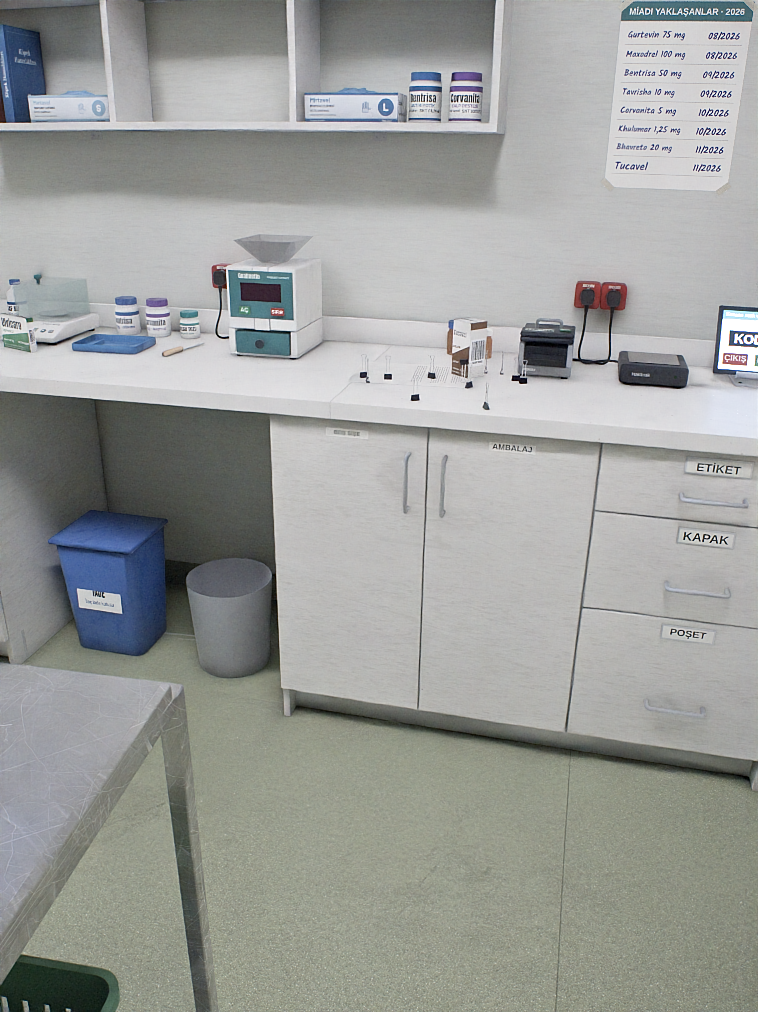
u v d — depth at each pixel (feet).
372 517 6.328
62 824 2.425
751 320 6.575
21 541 7.819
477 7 6.596
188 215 7.814
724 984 4.977
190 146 7.559
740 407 6.034
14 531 7.701
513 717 6.730
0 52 7.011
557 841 6.046
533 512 6.009
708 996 4.903
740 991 4.932
